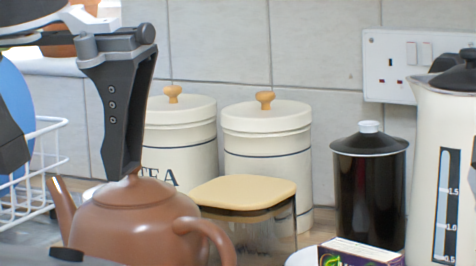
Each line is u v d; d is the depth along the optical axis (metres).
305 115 1.218
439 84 0.966
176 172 1.276
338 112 1.298
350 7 1.258
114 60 0.602
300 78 1.313
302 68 1.309
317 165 1.329
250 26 1.332
